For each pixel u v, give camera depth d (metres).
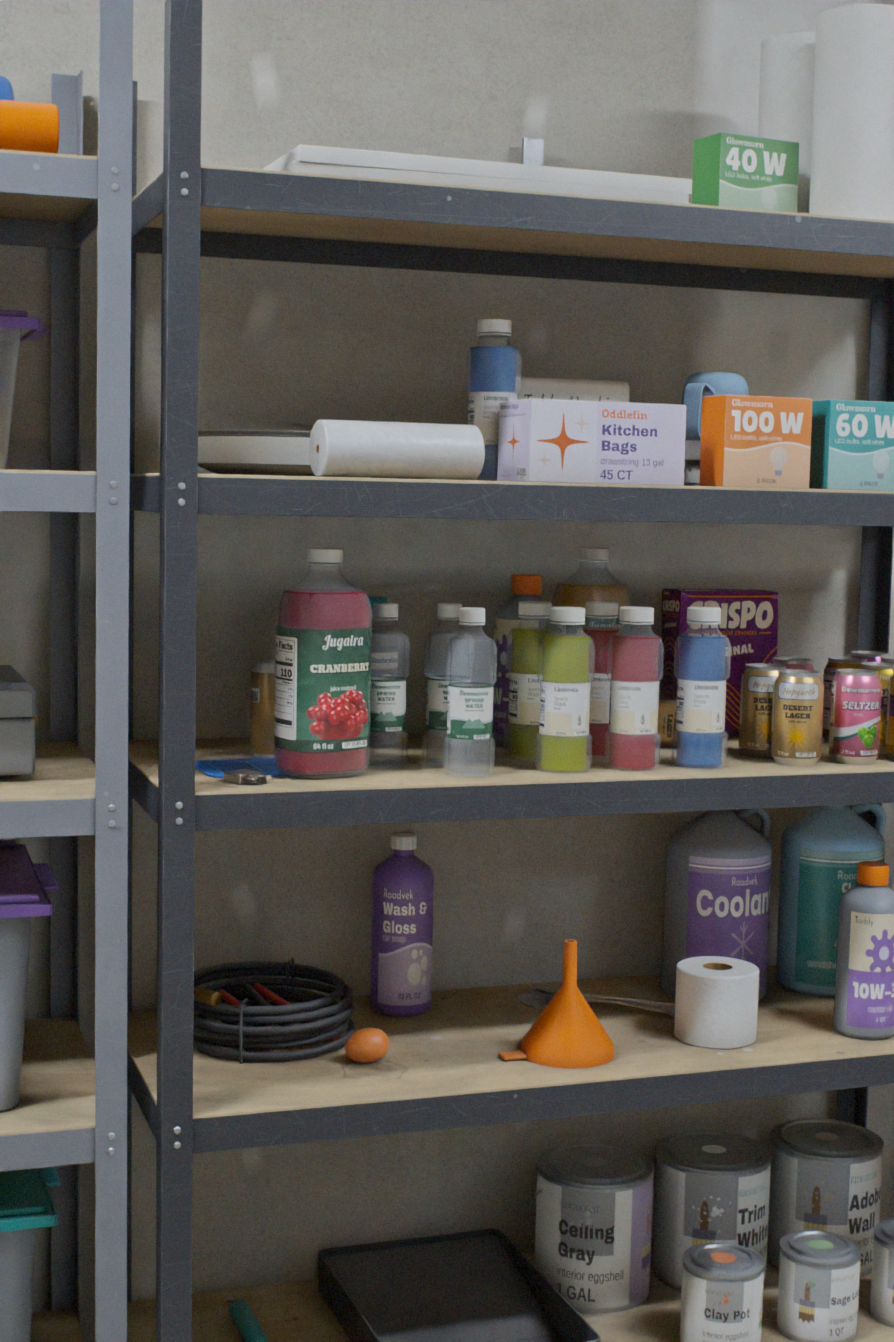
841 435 2.322
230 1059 2.307
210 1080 2.223
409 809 2.145
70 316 2.391
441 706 2.283
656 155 2.667
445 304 2.584
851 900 2.445
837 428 2.319
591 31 2.615
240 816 2.079
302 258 2.480
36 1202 2.109
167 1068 2.076
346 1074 2.258
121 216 1.967
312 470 2.147
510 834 2.696
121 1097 2.062
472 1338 2.442
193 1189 2.590
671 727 2.481
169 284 1.991
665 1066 2.317
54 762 2.256
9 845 2.360
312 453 2.146
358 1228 2.678
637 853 2.767
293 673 2.151
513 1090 2.225
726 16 2.680
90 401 2.436
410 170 2.112
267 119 2.476
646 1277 2.584
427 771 2.251
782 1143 2.705
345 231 2.411
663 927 2.794
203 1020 2.319
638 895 2.775
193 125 1.983
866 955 2.432
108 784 2.023
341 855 2.613
